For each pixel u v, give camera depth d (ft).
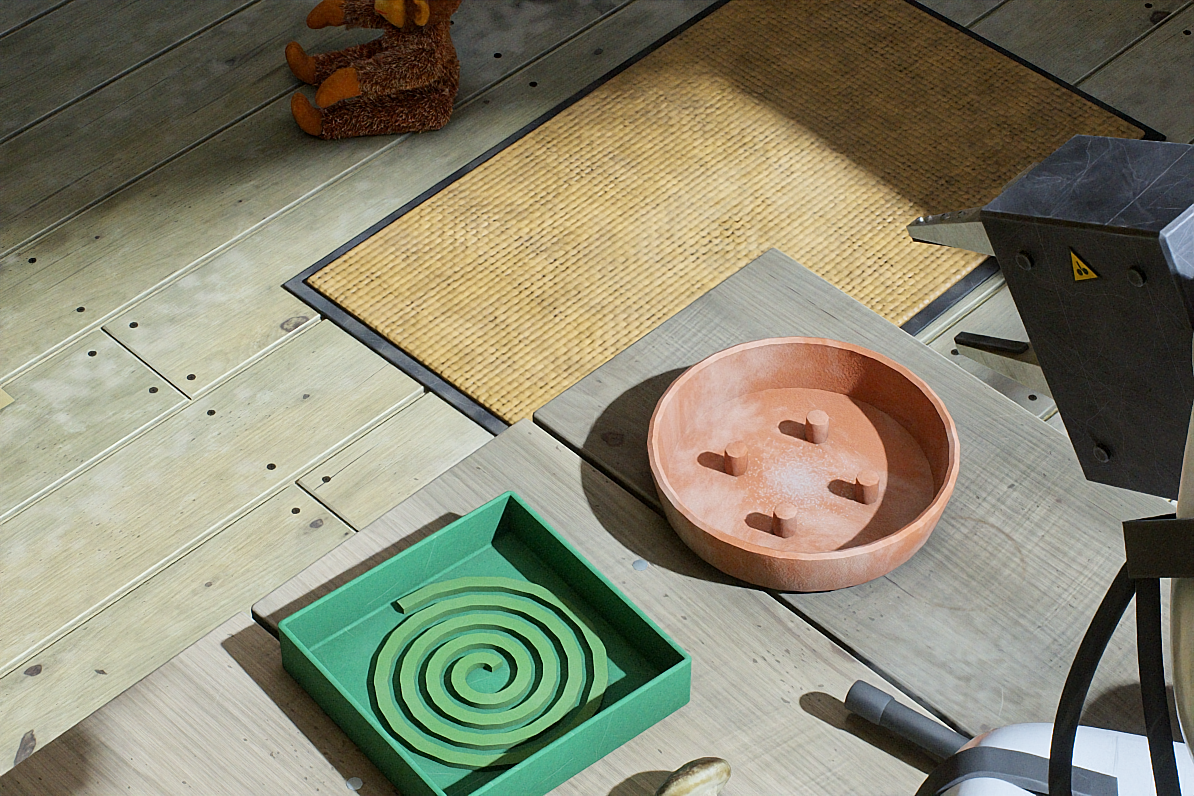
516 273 8.704
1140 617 2.335
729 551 4.513
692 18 9.651
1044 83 9.367
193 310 8.640
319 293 8.673
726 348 4.811
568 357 8.442
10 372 8.447
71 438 8.254
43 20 9.661
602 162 9.078
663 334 4.998
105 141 9.208
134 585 7.872
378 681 4.406
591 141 9.152
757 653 4.481
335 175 9.088
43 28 9.630
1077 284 2.726
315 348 8.522
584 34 9.611
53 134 9.233
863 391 4.839
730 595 4.567
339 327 8.587
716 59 9.455
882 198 8.956
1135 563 2.334
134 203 8.990
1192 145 2.711
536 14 9.689
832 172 9.045
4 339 8.548
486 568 4.590
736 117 9.240
